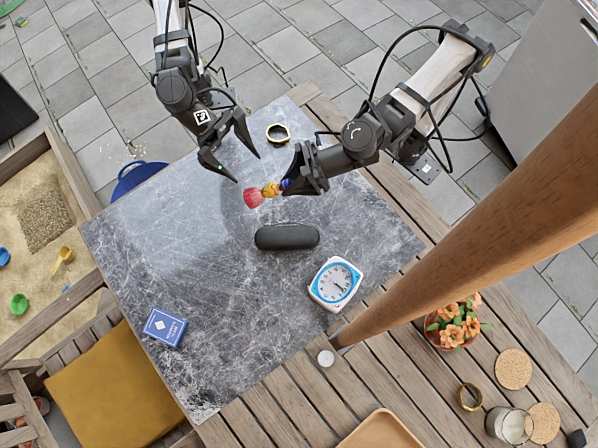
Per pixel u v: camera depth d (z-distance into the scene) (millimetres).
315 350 873
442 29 602
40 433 935
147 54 2149
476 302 783
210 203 997
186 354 862
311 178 690
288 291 918
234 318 894
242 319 893
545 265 1706
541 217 123
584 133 94
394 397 835
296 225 944
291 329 886
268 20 2243
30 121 1957
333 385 846
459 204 1813
